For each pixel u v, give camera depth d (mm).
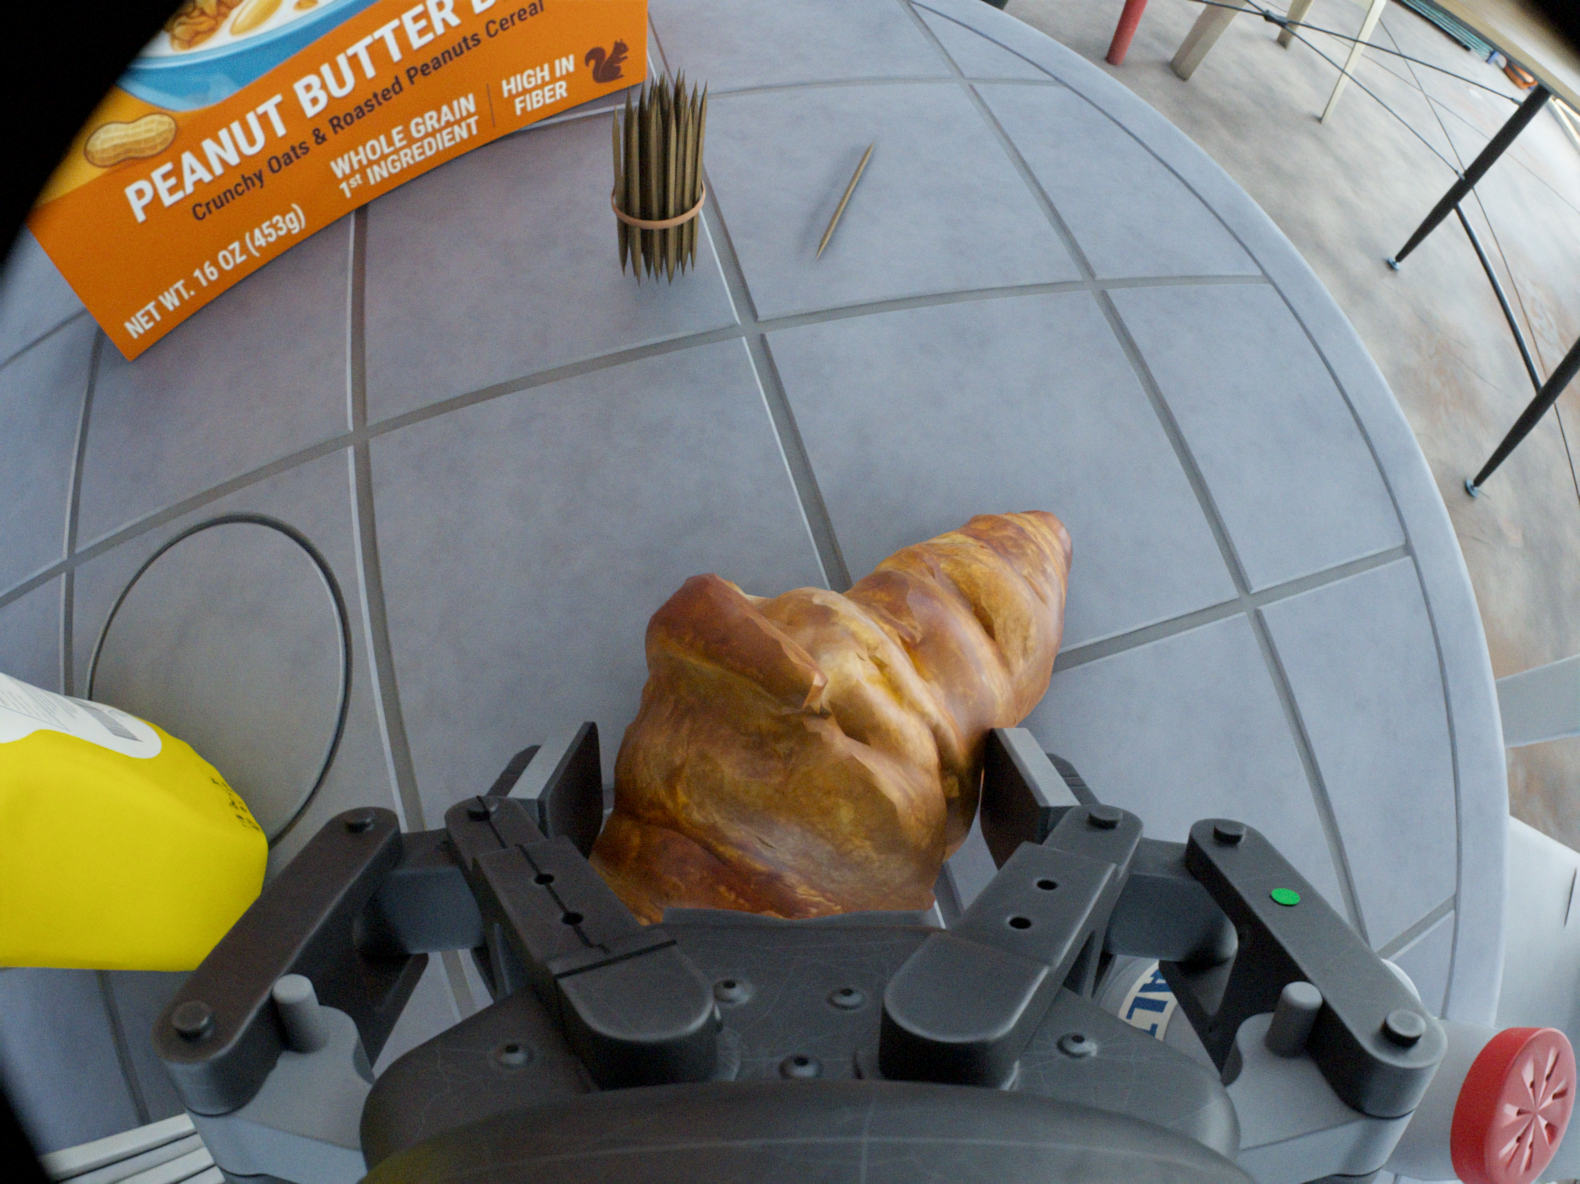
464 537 188
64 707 112
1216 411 237
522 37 188
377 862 99
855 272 227
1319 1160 70
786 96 245
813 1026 78
